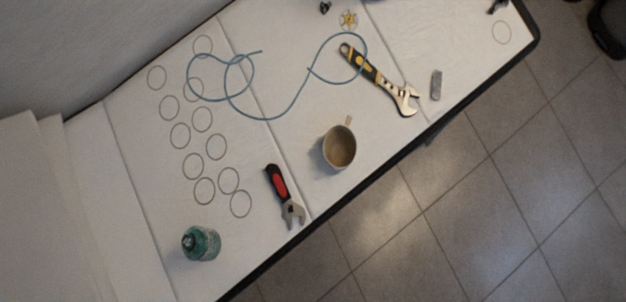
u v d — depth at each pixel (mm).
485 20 1061
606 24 1775
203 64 1060
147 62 1101
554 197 1715
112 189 988
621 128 1765
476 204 1720
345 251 1698
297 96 1031
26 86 869
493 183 1735
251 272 957
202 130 1025
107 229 958
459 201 1725
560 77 1820
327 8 1072
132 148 1020
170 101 1043
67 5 786
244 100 1037
